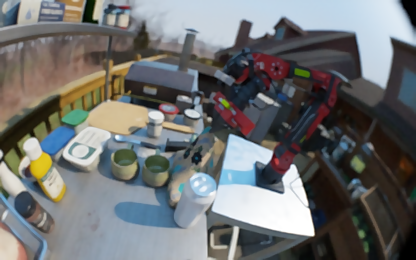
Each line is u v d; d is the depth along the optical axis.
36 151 0.171
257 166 0.543
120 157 0.434
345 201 0.649
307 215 0.359
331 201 1.010
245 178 0.490
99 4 0.301
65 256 0.140
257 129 2.384
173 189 0.366
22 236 0.094
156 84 0.907
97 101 3.266
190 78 0.947
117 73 1.588
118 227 0.266
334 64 3.888
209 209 0.388
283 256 0.833
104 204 0.303
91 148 0.379
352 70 3.721
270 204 0.399
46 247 0.106
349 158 0.925
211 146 0.410
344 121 4.213
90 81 1.064
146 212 0.327
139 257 0.219
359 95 2.762
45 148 0.298
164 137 0.628
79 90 0.954
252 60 0.279
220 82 0.313
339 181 0.795
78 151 0.350
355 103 2.862
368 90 2.672
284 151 0.420
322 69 4.169
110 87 1.577
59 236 0.171
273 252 0.394
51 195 0.216
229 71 0.314
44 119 0.611
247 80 0.326
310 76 0.272
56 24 0.151
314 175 1.406
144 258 0.221
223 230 1.096
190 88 0.934
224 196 0.404
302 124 0.377
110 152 0.466
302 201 0.414
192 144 0.435
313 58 3.993
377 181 0.440
